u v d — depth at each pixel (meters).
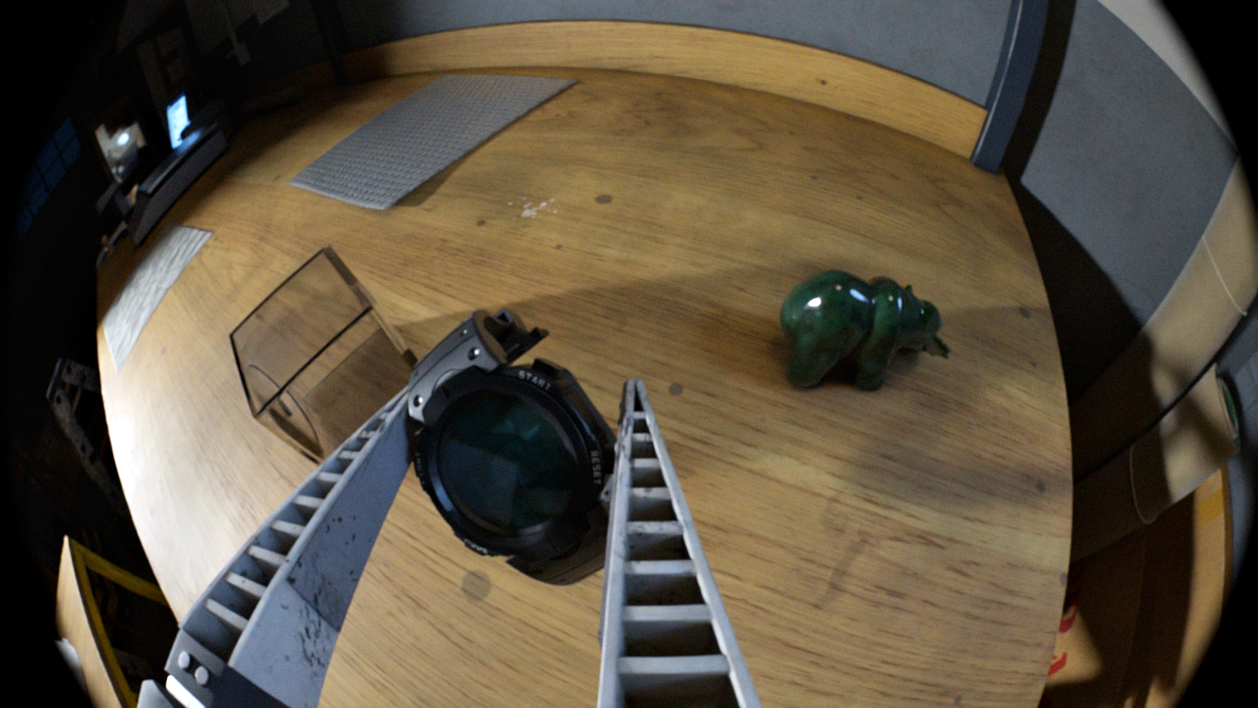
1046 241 0.405
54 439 0.778
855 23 0.348
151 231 0.491
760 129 0.389
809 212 0.311
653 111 0.415
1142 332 0.322
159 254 0.410
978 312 0.253
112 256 0.521
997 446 0.198
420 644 0.162
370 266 0.305
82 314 1.804
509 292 0.277
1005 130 0.316
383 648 0.159
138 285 0.375
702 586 0.062
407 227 0.328
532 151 0.379
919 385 0.224
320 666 0.060
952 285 0.267
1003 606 0.148
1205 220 0.147
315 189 0.390
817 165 0.351
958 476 0.192
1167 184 0.191
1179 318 0.223
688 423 0.221
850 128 0.397
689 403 0.227
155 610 0.756
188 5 0.475
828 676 0.148
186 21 0.525
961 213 0.317
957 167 0.364
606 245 0.297
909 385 0.225
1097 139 0.253
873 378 0.211
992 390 0.218
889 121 0.400
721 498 0.198
